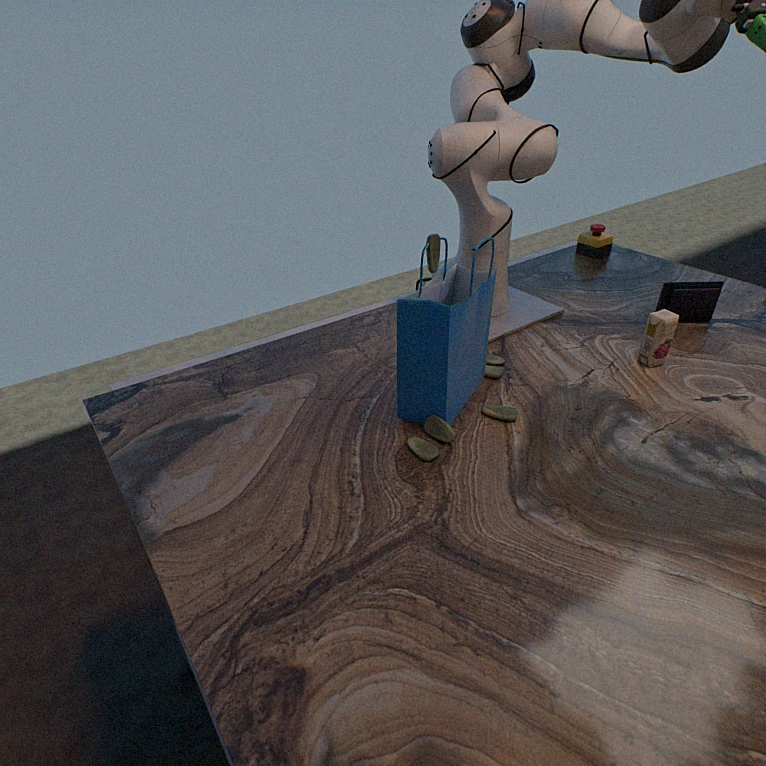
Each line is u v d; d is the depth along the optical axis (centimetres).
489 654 57.9
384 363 108.5
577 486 78.5
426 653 58.1
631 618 61.2
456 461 83.5
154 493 79.1
